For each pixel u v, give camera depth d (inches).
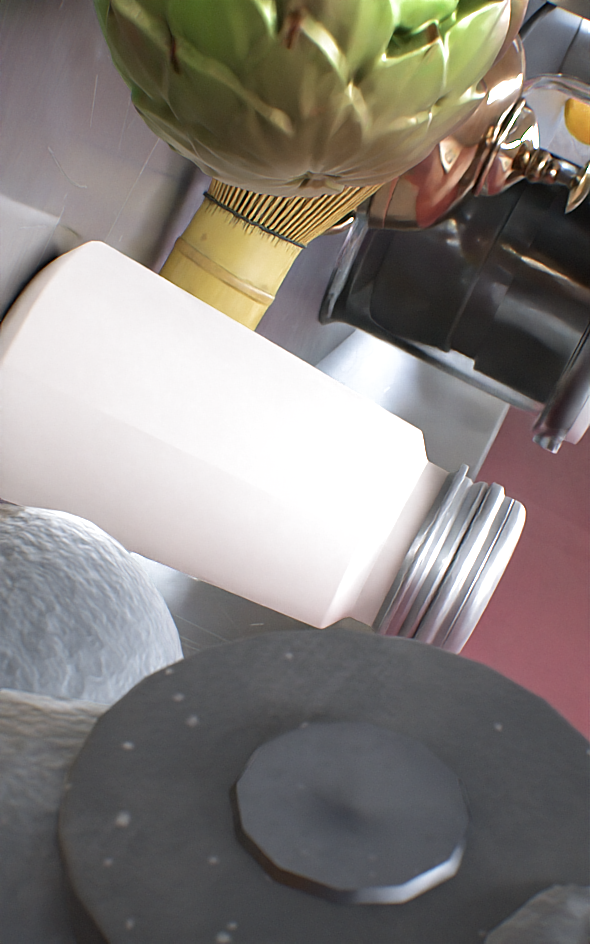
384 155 10.55
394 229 25.32
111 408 13.49
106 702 3.85
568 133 100.12
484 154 24.36
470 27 10.21
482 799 2.62
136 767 2.61
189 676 2.79
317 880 2.44
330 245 29.96
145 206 16.45
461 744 2.71
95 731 2.67
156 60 10.26
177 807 2.56
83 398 13.49
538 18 43.82
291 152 10.35
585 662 30.02
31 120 12.21
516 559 33.65
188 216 18.40
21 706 2.81
